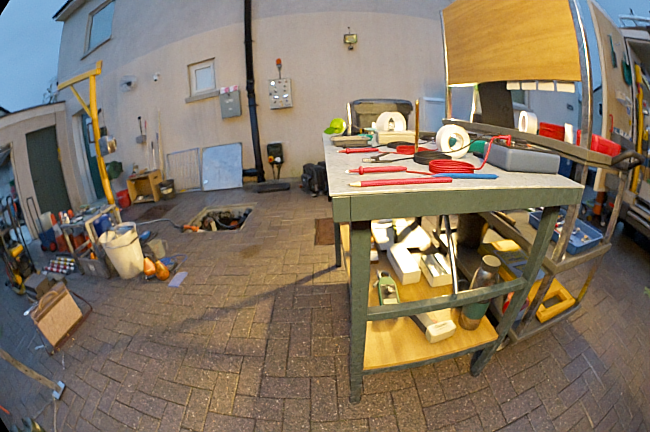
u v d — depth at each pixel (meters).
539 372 0.598
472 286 0.611
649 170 0.761
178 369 0.777
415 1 2.458
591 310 0.741
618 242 1.184
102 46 2.190
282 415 0.650
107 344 0.786
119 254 1.242
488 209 0.344
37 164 2.010
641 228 0.771
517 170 0.407
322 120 3.237
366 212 0.337
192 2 2.247
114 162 3.038
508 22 0.487
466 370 0.738
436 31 2.667
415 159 0.480
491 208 0.344
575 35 0.248
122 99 2.754
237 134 3.245
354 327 0.497
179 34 2.468
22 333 0.467
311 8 2.521
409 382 0.747
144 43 2.406
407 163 0.477
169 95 2.876
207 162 3.270
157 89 2.801
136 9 2.047
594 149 0.395
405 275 0.879
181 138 3.184
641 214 0.785
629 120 0.701
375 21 2.631
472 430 0.494
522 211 0.895
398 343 0.649
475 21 0.662
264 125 3.219
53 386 0.329
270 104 2.953
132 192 2.996
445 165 0.444
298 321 1.092
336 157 0.562
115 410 0.472
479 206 0.341
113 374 0.637
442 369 0.772
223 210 2.642
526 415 0.456
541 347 0.704
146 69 2.621
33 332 0.556
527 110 3.096
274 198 2.747
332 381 0.789
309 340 0.985
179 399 0.640
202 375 0.773
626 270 0.838
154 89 2.792
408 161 0.495
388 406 0.666
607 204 1.243
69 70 2.150
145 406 0.557
